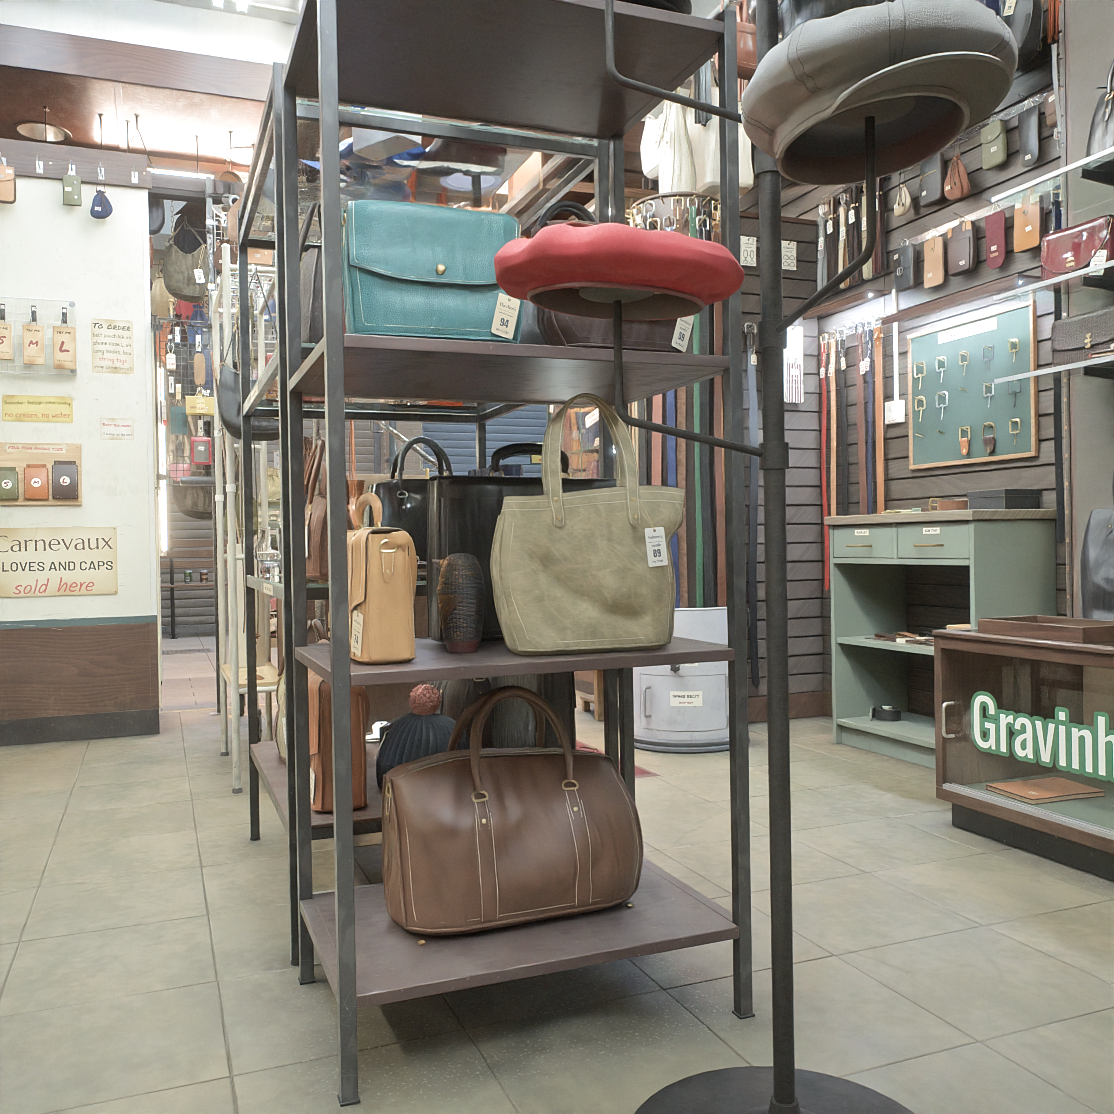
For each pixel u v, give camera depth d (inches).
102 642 155.16
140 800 116.16
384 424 115.65
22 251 151.07
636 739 139.97
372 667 54.17
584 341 58.33
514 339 57.18
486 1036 58.91
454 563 60.17
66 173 152.58
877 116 38.68
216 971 68.85
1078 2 105.31
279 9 160.81
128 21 157.07
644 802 111.33
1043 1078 53.26
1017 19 116.17
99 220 154.90
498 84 66.03
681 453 138.10
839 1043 57.35
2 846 98.97
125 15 156.91
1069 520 107.84
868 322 151.61
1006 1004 61.76
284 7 161.04
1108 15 102.07
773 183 45.87
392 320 54.43
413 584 56.60
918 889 82.17
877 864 88.66
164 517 175.90
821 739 144.37
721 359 59.89
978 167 131.20
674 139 140.78
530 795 61.81
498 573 59.10
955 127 38.37
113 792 120.26
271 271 120.20
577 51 61.80
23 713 151.23
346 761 51.85
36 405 151.73
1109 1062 54.74
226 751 140.45
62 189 153.02
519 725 82.62
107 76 155.27
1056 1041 57.11
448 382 63.57
